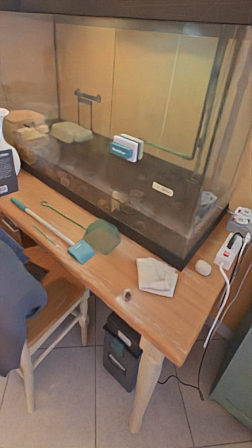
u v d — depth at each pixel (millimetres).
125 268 758
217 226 995
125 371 1115
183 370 1296
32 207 969
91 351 1326
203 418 1134
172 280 717
